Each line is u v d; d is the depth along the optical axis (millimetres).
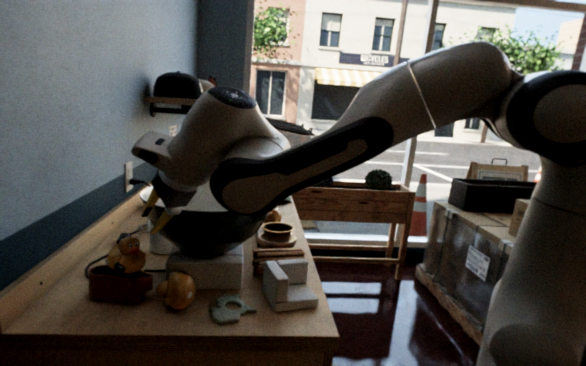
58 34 861
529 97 423
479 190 2575
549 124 414
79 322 737
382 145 498
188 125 574
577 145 417
